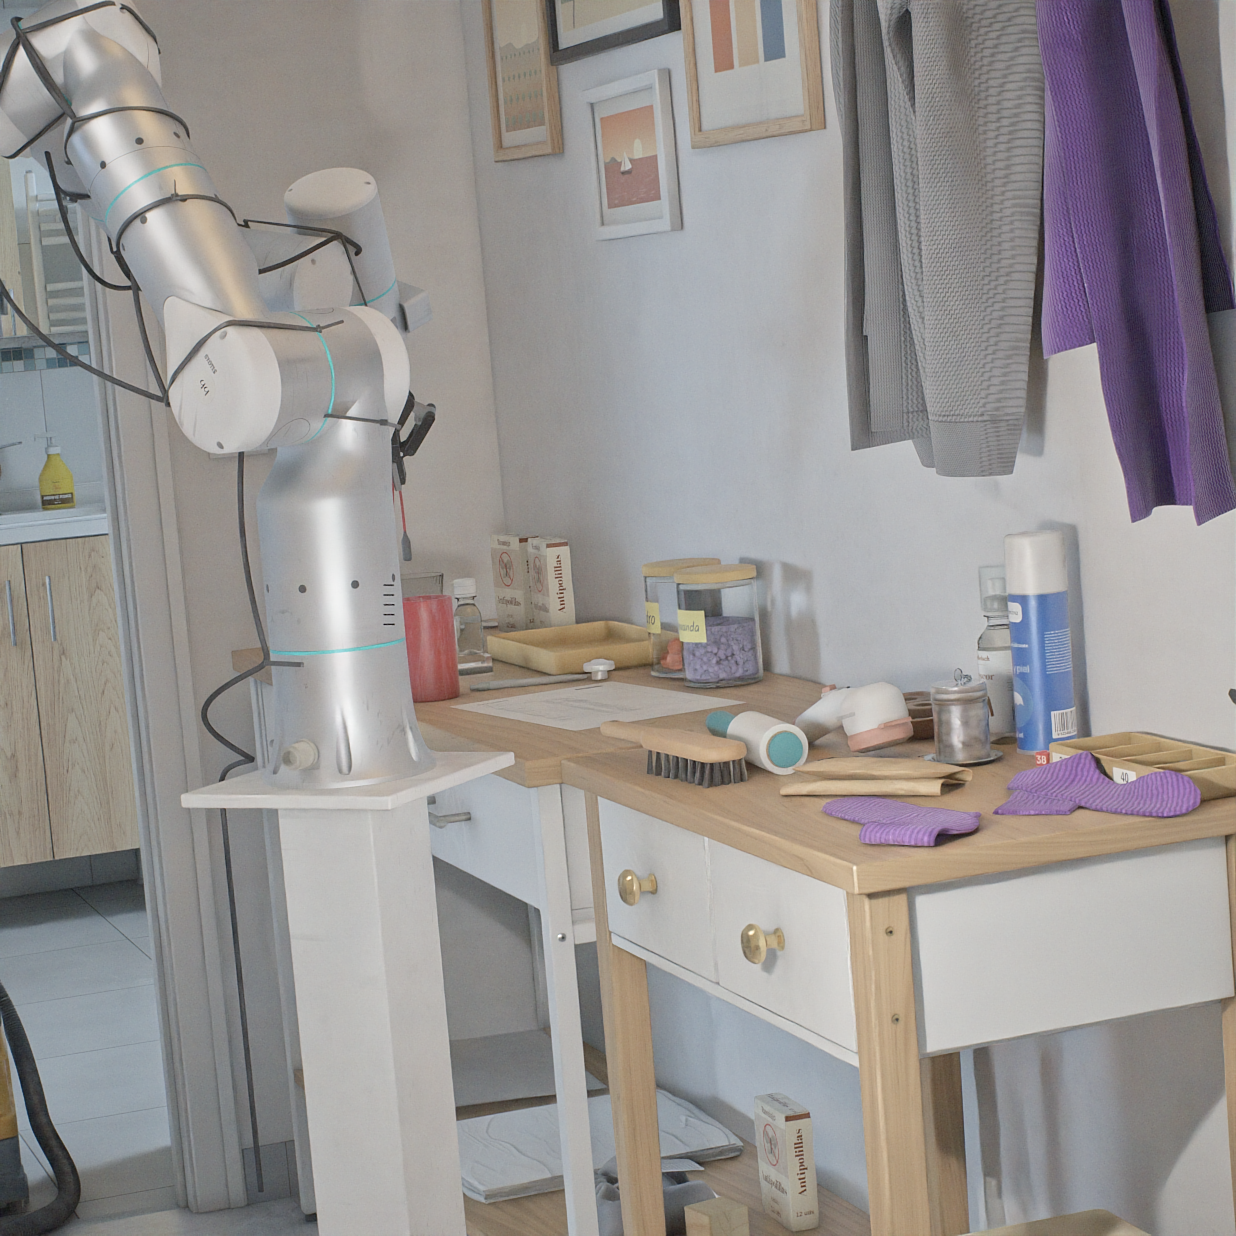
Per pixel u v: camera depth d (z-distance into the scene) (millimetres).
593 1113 3748
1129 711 2731
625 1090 2955
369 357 2717
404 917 2770
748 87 3342
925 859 2350
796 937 2492
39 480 6626
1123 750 2624
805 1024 2495
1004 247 2717
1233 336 2496
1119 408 2510
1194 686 2620
